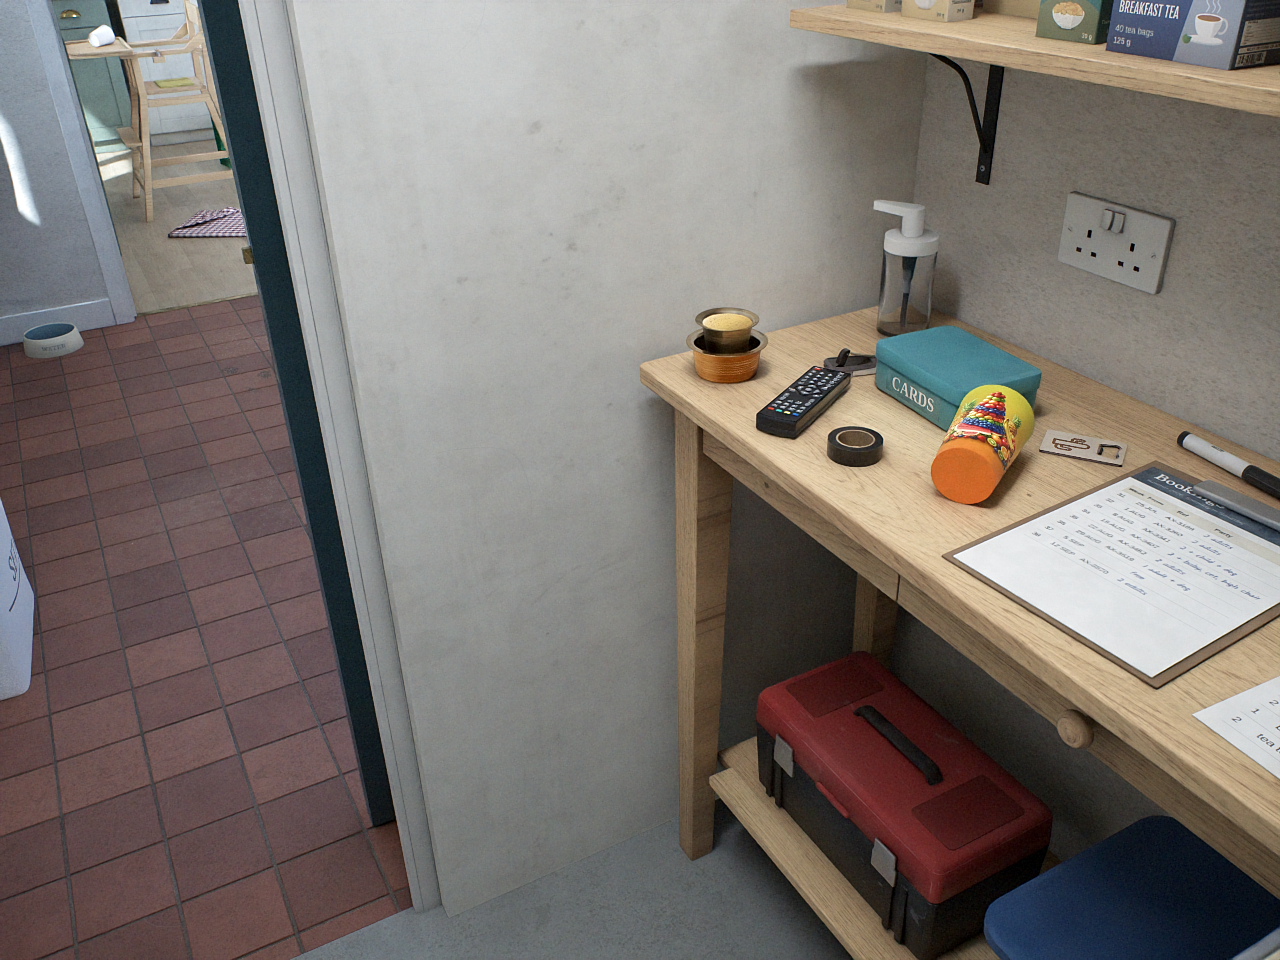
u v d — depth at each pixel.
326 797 1.965
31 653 2.322
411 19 1.127
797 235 1.490
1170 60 0.938
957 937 1.425
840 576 1.844
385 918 1.737
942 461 1.089
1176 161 1.185
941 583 0.987
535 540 1.496
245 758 2.055
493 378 1.355
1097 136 1.265
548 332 1.365
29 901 1.780
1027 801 1.420
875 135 1.481
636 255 1.379
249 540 2.723
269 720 2.145
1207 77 0.870
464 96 1.188
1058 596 0.956
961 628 1.046
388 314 1.253
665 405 1.505
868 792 1.439
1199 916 1.193
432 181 1.211
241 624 2.418
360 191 1.177
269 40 1.098
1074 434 1.221
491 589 1.495
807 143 1.433
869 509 1.097
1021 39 1.061
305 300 1.229
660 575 1.639
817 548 1.785
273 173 1.165
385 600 1.455
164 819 1.928
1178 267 1.217
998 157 1.404
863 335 1.490
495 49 1.182
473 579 1.473
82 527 2.788
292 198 1.175
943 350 1.295
